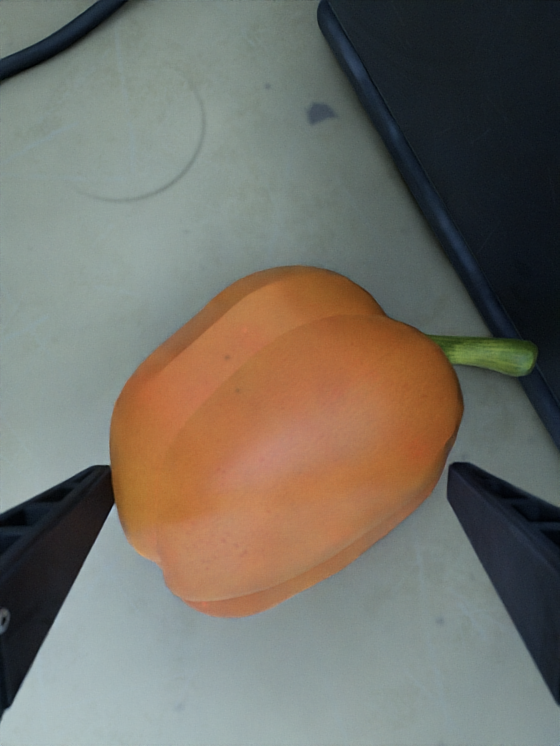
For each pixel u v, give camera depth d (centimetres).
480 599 17.3
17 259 19.7
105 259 19.6
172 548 11.6
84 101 20.7
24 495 18.3
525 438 18.1
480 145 13.6
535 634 9.2
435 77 14.1
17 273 19.6
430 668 17.0
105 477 13.2
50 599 10.0
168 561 11.8
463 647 17.1
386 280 19.2
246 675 17.2
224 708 17.0
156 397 11.9
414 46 14.4
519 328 15.8
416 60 14.6
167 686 17.2
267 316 12.3
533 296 14.4
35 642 9.4
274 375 11.5
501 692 16.9
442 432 11.5
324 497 10.8
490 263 15.7
